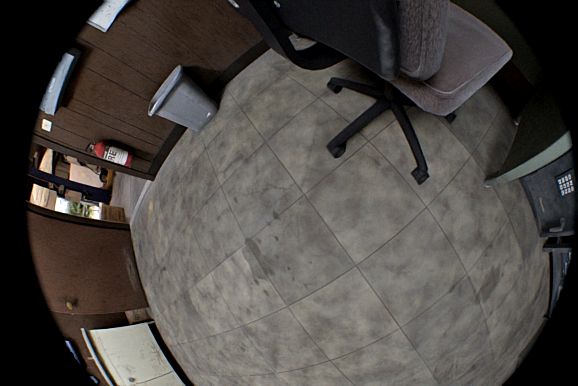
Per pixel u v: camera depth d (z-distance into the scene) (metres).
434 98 0.115
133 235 1.222
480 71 0.086
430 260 0.435
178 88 0.611
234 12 0.534
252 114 0.793
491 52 0.066
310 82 0.709
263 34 0.178
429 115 0.500
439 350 0.322
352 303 0.500
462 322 0.319
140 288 1.013
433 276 0.419
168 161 1.054
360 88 0.514
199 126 0.909
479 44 0.074
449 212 0.435
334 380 0.436
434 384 0.251
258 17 0.127
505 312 0.210
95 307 0.411
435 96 0.114
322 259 0.564
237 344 0.615
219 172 0.801
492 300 0.276
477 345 0.233
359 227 0.540
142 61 0.440
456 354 0.274
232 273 0.680
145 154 0.911
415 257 0.457
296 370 0.499
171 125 0.917
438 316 0.374
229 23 0.587
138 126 0.724
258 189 0.698
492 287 0.295
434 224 0.451
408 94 0.142
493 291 0.287
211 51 0.689
